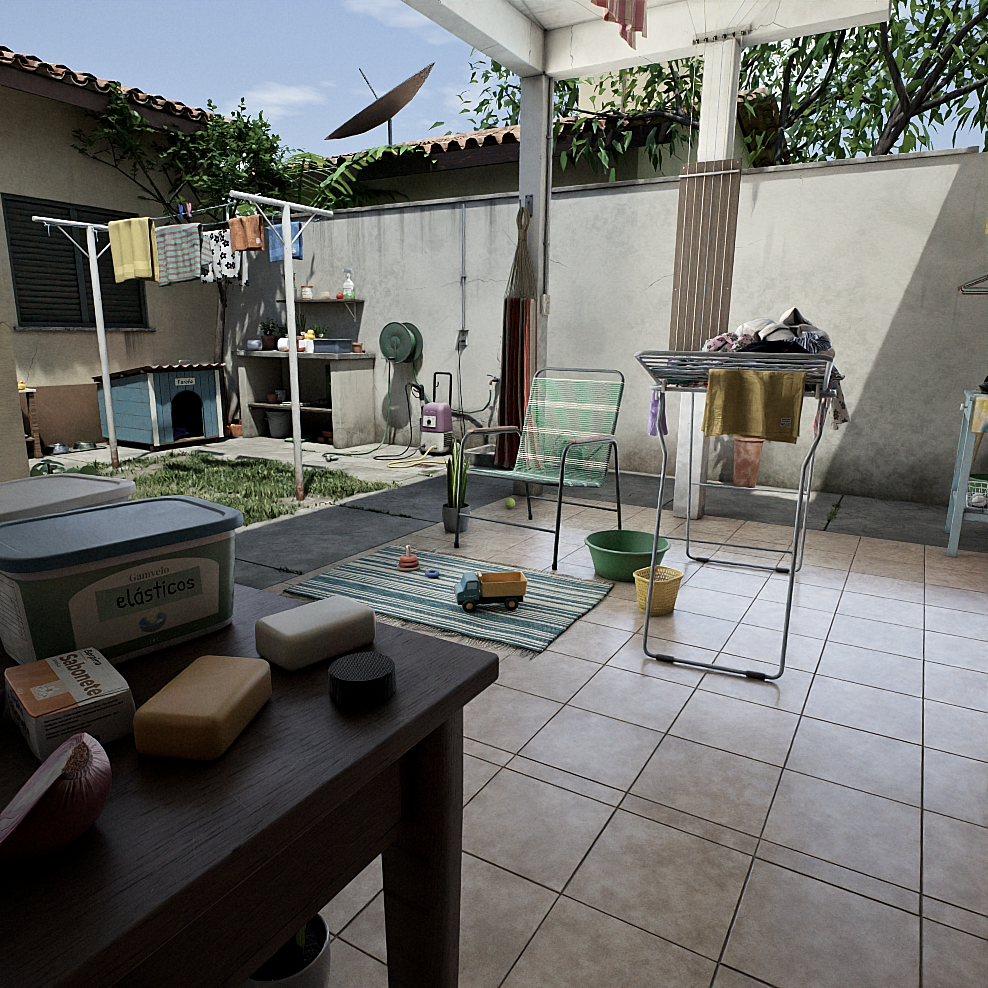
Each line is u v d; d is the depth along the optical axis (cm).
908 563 340.1
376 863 144.3
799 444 495.7
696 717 200.9
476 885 138.9
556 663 232.8
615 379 554.6
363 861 54.0
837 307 468.0
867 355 464.5
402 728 49.3
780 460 504.0
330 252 673.7
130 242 437.3
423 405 624.6
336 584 300.5
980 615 277.4
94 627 55.7
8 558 51.3
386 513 420.6
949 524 392.7
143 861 36.6
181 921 34.8
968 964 122.7
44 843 34.5
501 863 144.7
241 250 439.7
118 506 67.1
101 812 38.0
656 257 521.1
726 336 239.2
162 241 468.6
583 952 124.1
